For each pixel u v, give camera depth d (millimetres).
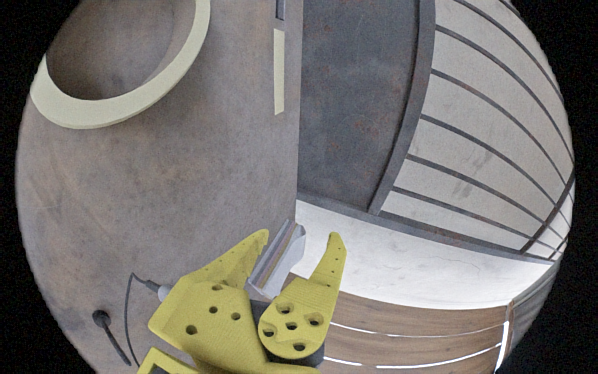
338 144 462
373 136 402
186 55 55
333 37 291
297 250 384
